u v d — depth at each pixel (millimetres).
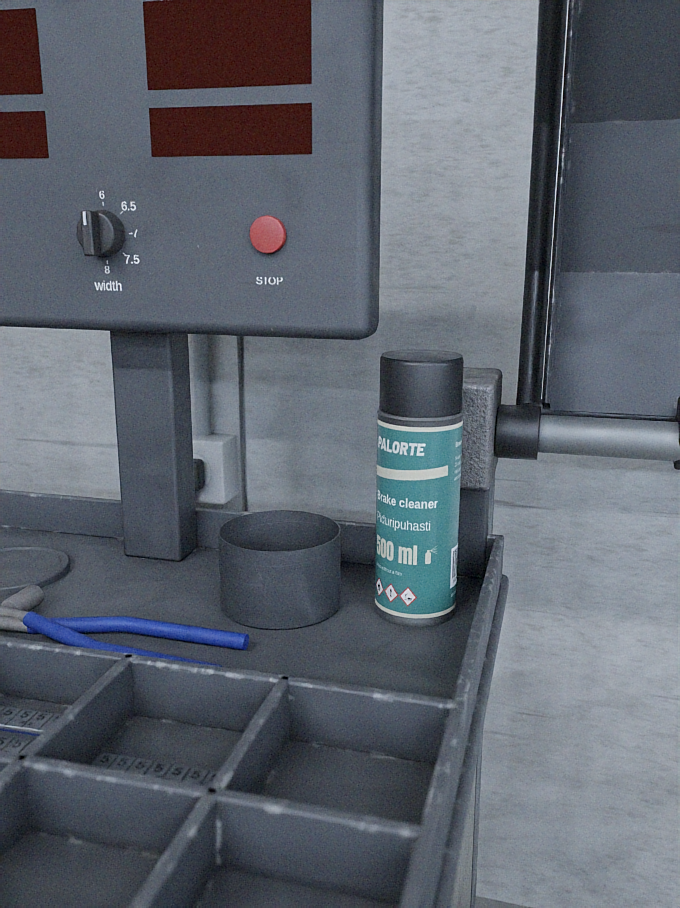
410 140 978
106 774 426
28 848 434
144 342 752
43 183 692
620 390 739
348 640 648
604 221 719
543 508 1040
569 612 1063
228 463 1102
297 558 651
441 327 1020
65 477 1212
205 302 680
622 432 717
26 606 684
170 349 749
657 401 732
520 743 1125
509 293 989
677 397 727
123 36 645
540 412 747
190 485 807
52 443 1204
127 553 810
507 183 961
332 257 644
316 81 616
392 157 987
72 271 704
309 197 638
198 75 637
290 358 1079
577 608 1060
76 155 678
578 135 701
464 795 475
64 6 652
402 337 1035
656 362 729
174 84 643
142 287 691
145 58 645
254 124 635
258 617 662
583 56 670
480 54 937
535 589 1068
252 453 1126
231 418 1121
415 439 632
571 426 728
